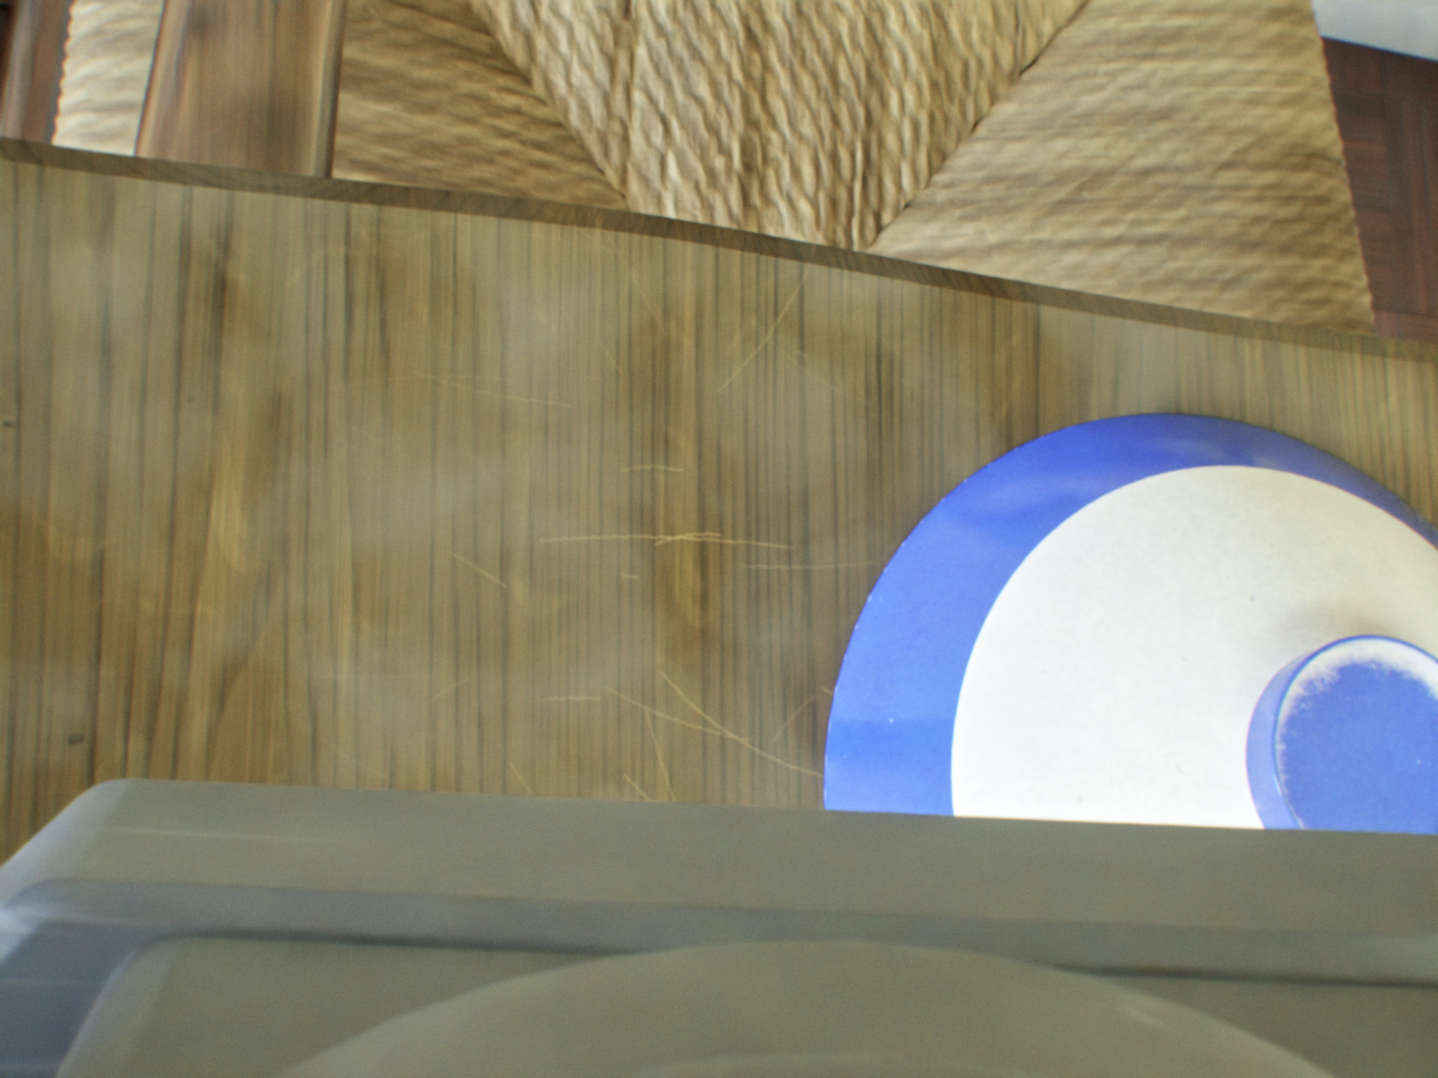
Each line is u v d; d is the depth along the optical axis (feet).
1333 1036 0.671
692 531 2.640
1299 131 4.175
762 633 2.639
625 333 2.663
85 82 3.683
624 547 2.618
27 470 2.471
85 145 3.662
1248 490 2.704
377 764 2.507
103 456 2.494
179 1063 0.631
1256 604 2.600
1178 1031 0.500
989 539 2.671
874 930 0.703
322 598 2.524
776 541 2.663
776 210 3.939
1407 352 2.916
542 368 2.632
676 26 3.928
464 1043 0.491
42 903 0.702
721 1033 0.474
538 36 3.890
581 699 2.574
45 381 2.493
